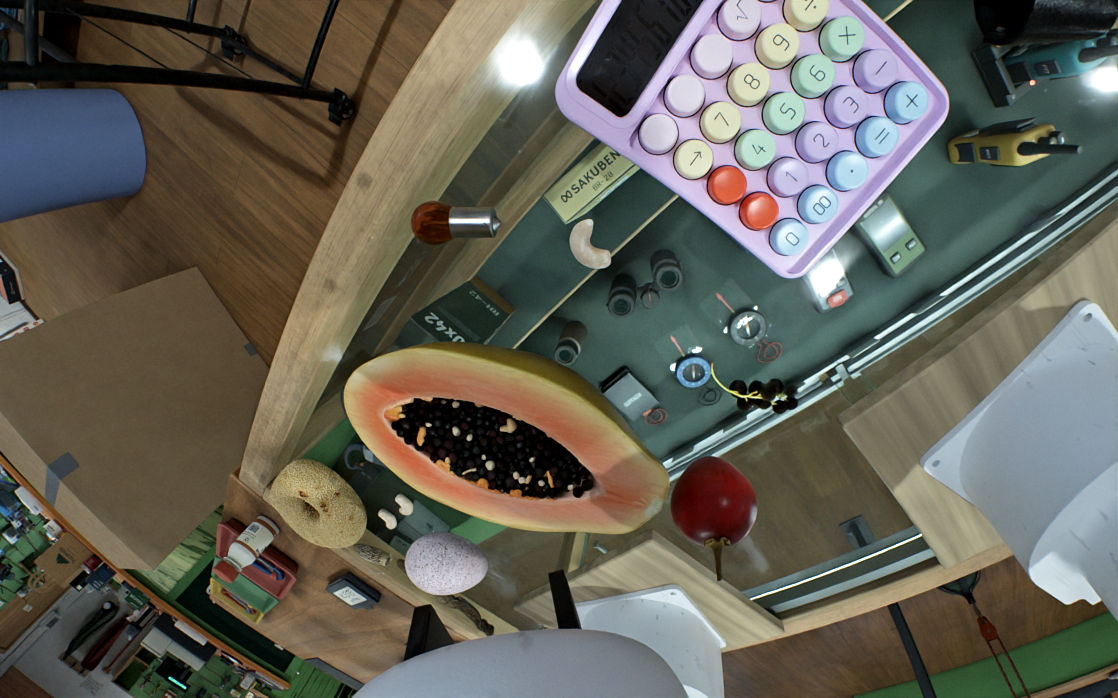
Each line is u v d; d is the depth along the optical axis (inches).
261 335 58.07
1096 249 3.97
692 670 10.77
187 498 45.48
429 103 6.17
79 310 36.17
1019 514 5.14
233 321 57.36
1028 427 5.13
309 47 31.70
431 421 8.34
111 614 130.86
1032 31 2.59
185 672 67.16
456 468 8.44
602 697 1.98
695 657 11.20
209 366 52.37
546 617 15.31
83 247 55.55
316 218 44.10
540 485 8.11
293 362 10.85
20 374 29.32
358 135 37.13
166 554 41.04
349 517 13.25
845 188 5.09
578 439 7.03
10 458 39.75
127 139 38.13
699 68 4.70
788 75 4.55
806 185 5.43
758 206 5.64
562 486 8.38
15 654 92.97
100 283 60.38
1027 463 5.03
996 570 51.85
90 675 114.58
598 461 7.23
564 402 6.62
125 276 57.49
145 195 46.15
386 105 34.76
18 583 79.98
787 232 5.74
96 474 35.64
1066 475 4.22
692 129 5.41
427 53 5.63
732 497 7.66
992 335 5.51
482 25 5.22
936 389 6.45
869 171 4.99
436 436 8.31
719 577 7.37
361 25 29.94
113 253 54.74
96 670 117.46
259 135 38.49
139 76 15.25
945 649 69.02
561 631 2.54
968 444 6.61
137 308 43.34
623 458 7.05
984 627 37.58
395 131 6.58
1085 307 4.42
